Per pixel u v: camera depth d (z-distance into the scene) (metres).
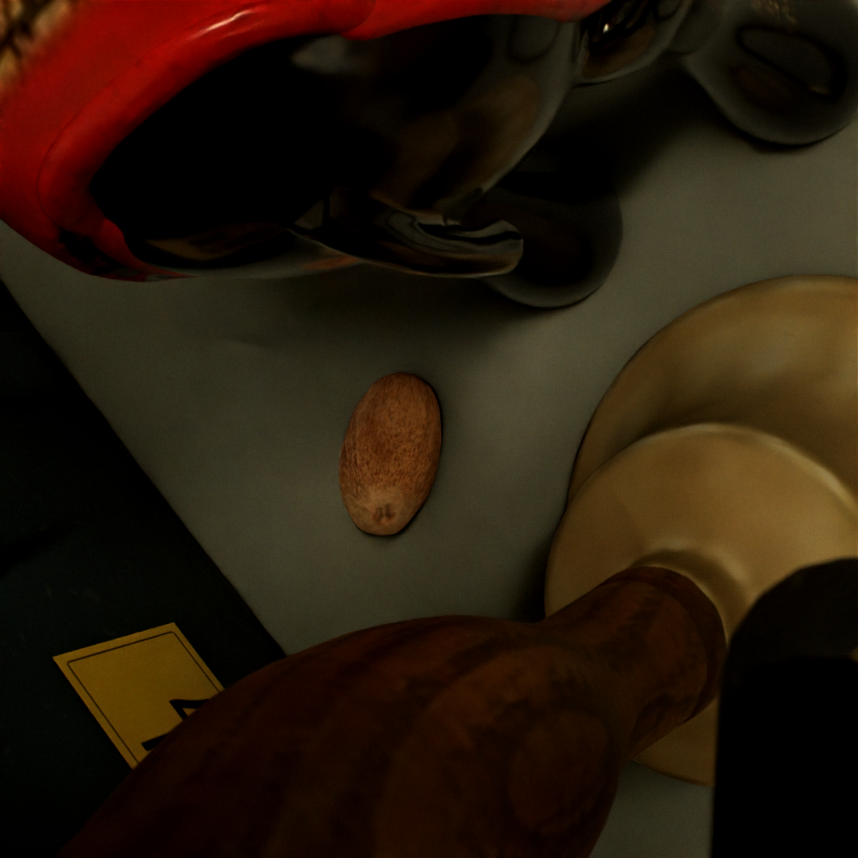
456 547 0.232
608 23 0.137
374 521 0.223
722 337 0.193
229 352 0.253
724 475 0.149
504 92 0.122
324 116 0.111
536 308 0.221
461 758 0.078
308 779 0.071
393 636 0.089
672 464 0.153
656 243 0.209
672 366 0.197
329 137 0.113
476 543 0.229
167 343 0.261
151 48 0.100
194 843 0.066
